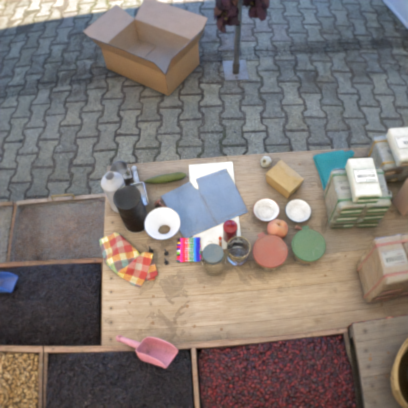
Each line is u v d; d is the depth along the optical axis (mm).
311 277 1602
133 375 1292
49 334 1525
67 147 2850
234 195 1774
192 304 1568
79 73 3194
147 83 3050
